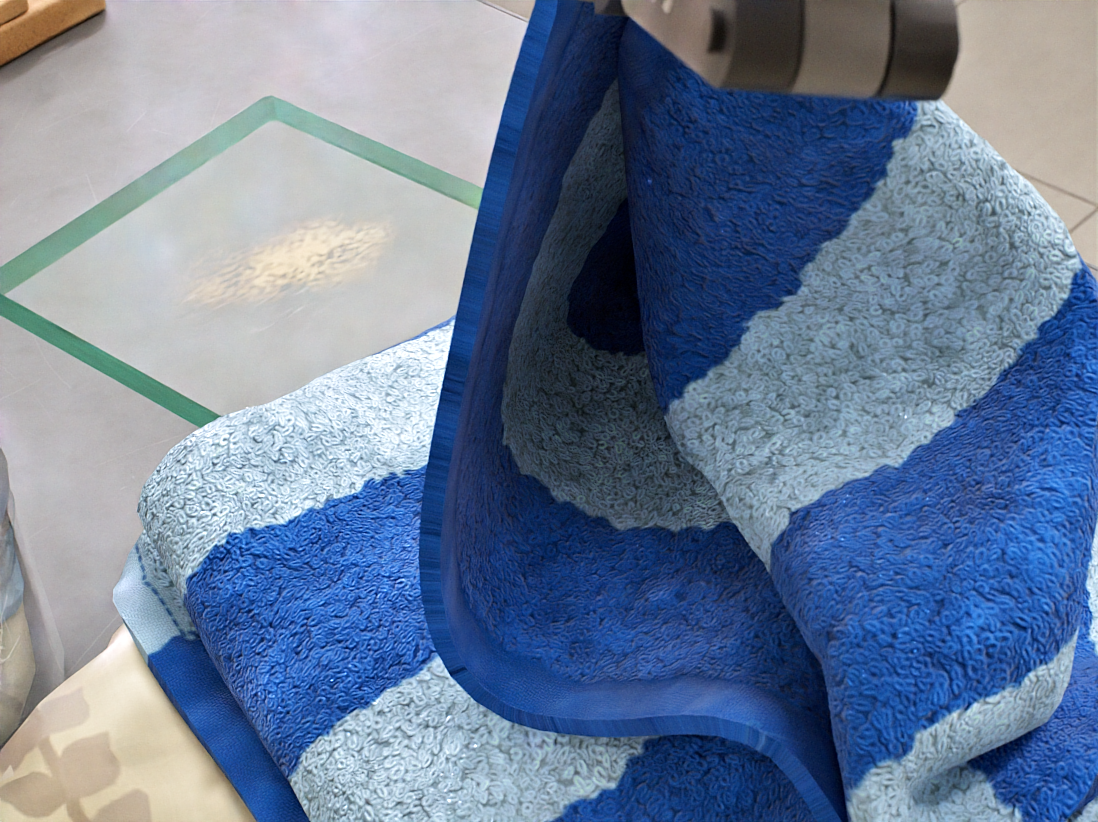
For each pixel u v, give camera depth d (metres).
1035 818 0.373
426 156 0.619
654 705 0.394
